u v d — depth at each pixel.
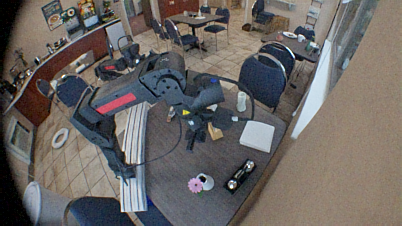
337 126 0.203
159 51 2.544
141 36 3.483
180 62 0.208
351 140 0.136
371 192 0.061
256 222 0.282
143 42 3.119
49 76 1.169
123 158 0.352
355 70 0.220
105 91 0.166
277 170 0.540
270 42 1.165
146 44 3.011
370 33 0.183
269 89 1.022
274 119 0.758
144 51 2.723
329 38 1.657
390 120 0.078
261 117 0.761
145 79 0.173
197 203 0.430
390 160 0.059
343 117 0.195
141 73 0.174
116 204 0.427
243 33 3.729
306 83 2.289
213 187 0.485
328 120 0.269
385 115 0.088
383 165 0.064
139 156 0.483
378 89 0.116
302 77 2.406
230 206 0.438
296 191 0.209
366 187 0.069
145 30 3.922
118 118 1.411
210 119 0.301
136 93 0.184
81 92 0.908
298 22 3.092
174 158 0.548
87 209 0.236
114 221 0.317
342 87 0.269
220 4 6.318
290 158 0.444
